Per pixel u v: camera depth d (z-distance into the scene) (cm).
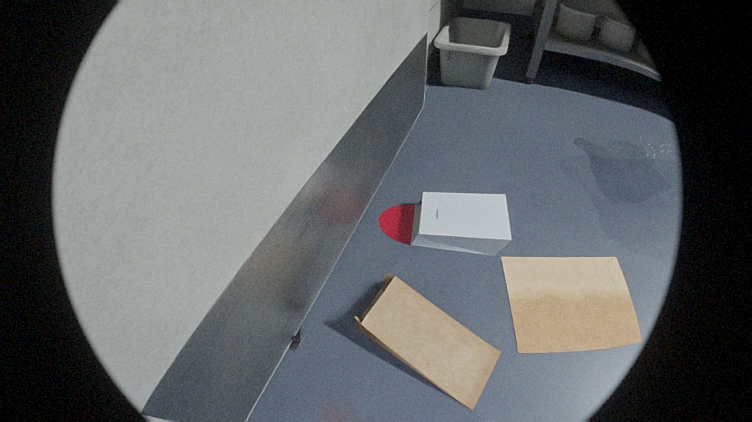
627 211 71.3
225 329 36.6
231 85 27.9
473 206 69.3
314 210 51.3
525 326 55.7
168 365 28.4
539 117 103.0
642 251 62.7
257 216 37.4
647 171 80.1
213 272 32.4
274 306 47.1
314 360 55.7
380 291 64.4
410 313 56.2
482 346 53.9
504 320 57.3
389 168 91.4
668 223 66.4
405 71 77.9
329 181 53.6
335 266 69.7
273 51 31.8
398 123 85.1
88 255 18.7
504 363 51.7
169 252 26.1
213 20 23.6
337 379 53.0
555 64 132.1
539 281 61.7
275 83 33.7
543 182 81.5
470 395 48.6
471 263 66.9
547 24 98.6
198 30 22.7
